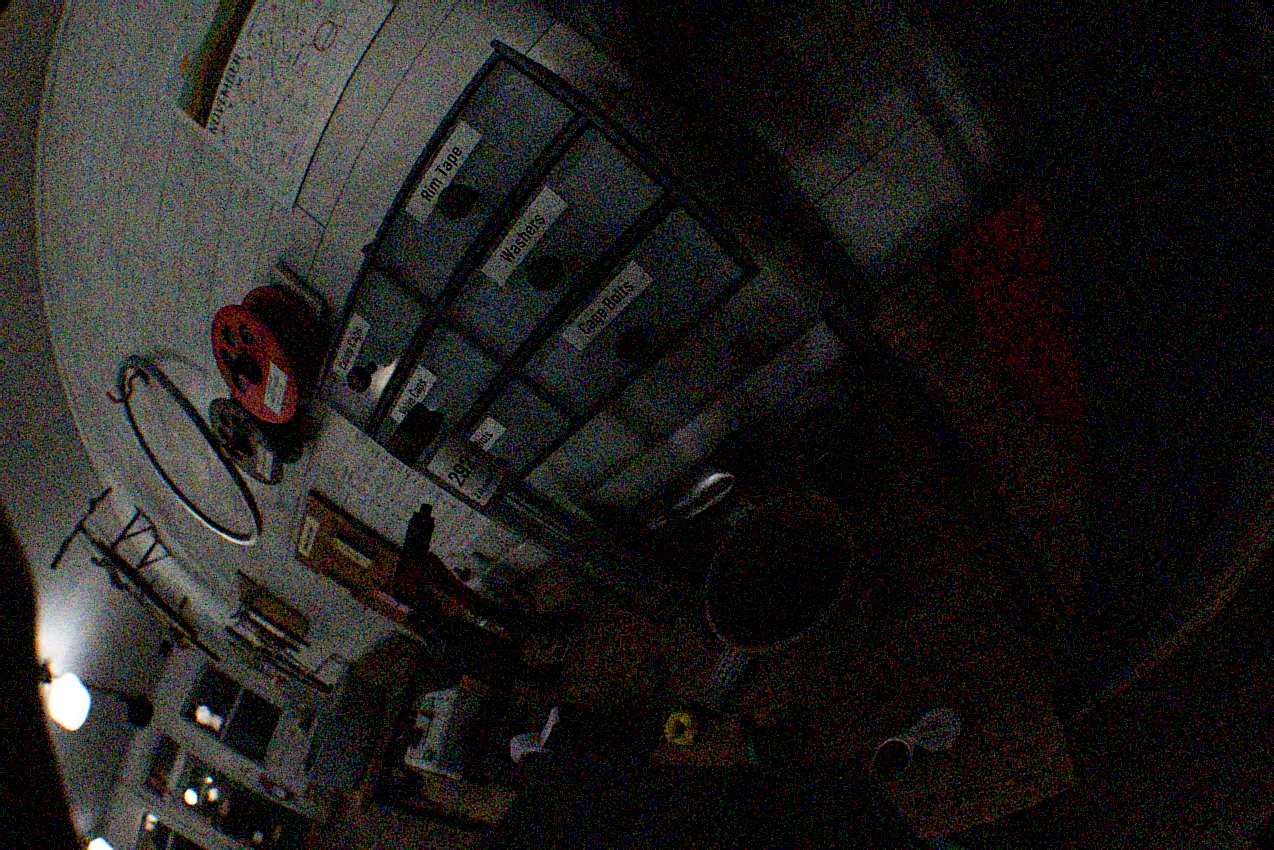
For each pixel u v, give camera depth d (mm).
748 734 190
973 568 215
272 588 1197
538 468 628
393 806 759
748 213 394
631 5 171
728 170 370
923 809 134
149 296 466
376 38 279
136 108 231
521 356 332
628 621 467
